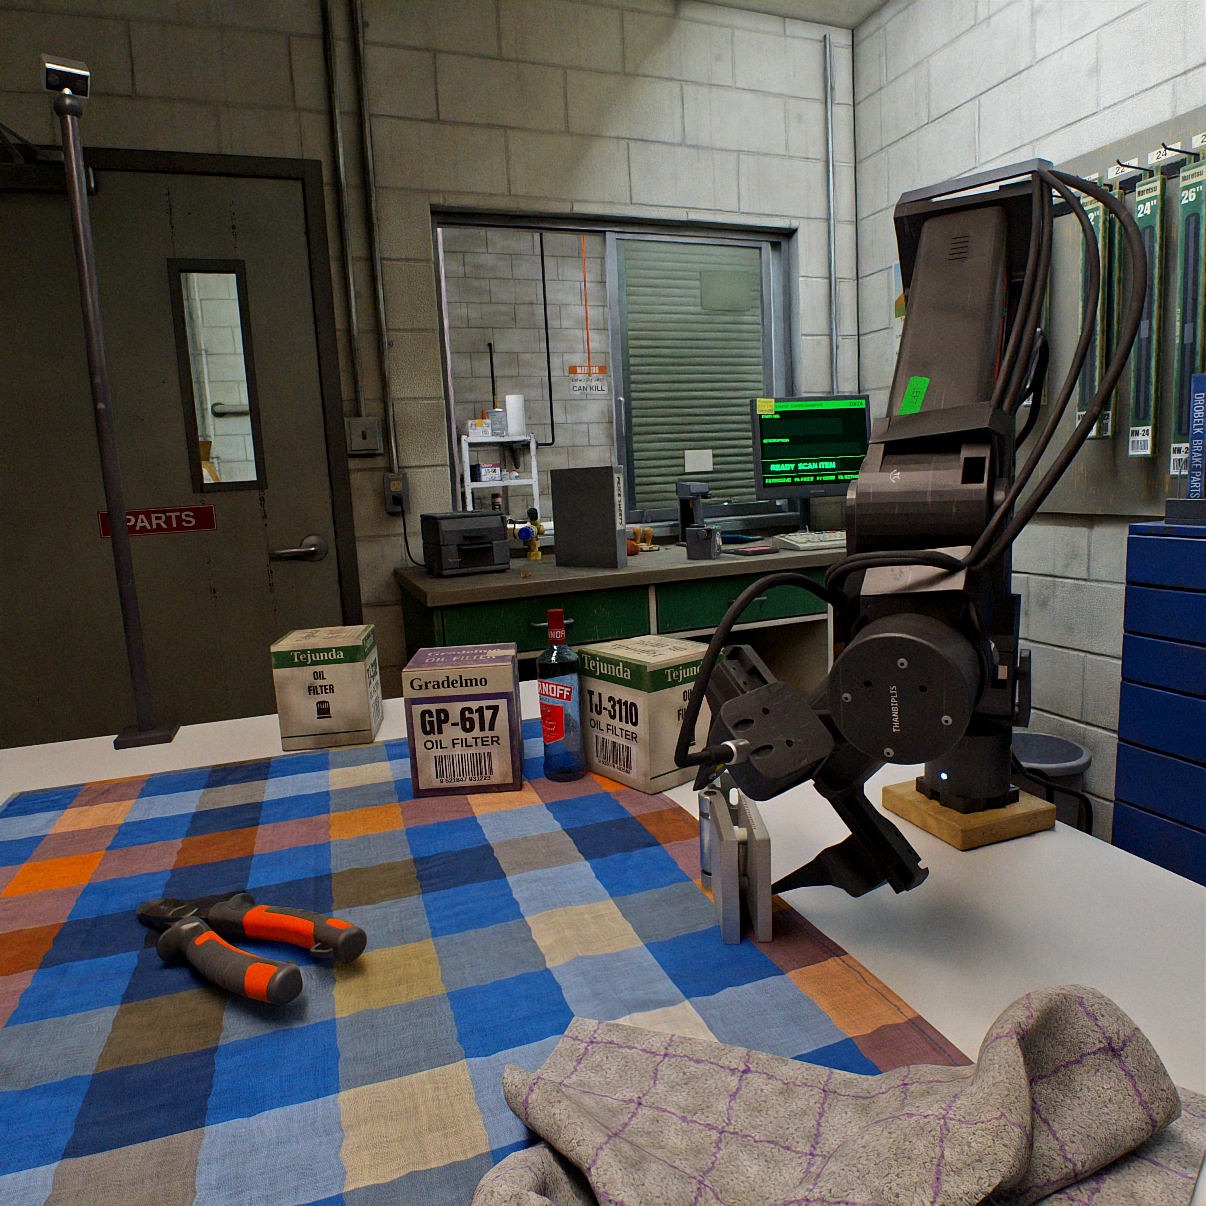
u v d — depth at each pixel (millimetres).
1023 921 475
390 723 948
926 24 2516
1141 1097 297
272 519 2354
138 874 592
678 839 609
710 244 2825
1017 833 579
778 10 2686
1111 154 1991
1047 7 2119
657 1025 403
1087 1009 306
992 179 490
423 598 1947
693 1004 417
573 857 589
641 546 2580
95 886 575
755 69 2718
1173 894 492
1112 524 2129
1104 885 508
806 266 2881
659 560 2307
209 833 660
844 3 2657
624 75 2564
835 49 2818
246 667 2378
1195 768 1515
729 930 468
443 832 642
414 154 2366
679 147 2659
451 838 630
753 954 458
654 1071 365
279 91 2218
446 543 2148
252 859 609
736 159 2738
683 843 602
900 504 391
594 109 2540
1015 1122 257
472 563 2179
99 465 2177
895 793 629
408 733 706
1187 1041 367
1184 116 1814
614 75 2550
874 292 2888
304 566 2402
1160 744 1578
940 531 384
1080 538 2223
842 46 2830
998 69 2290
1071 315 2152
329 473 2440
